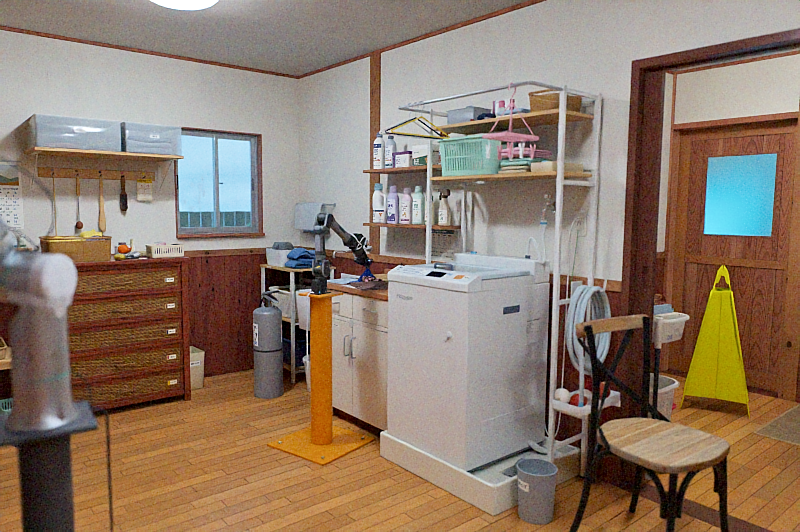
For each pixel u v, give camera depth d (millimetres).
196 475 2902
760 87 4158
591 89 2821
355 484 2822
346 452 3161
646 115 2665
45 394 1444
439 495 2720
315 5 3160
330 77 4515
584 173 2737
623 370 2758
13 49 3617
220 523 2465
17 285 1408
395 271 3010
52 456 1468
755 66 4175
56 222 3839
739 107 4269
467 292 2608
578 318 2605
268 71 4692
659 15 2551
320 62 4405
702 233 4632
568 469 2874
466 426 2671
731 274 4489
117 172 4035
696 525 2480
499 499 2547
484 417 2747
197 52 4147
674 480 2009
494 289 2719
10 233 1401
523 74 3122
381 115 4063
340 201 4505
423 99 3728
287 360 4564
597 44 2784
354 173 4345
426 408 2868
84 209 3938
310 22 3452
